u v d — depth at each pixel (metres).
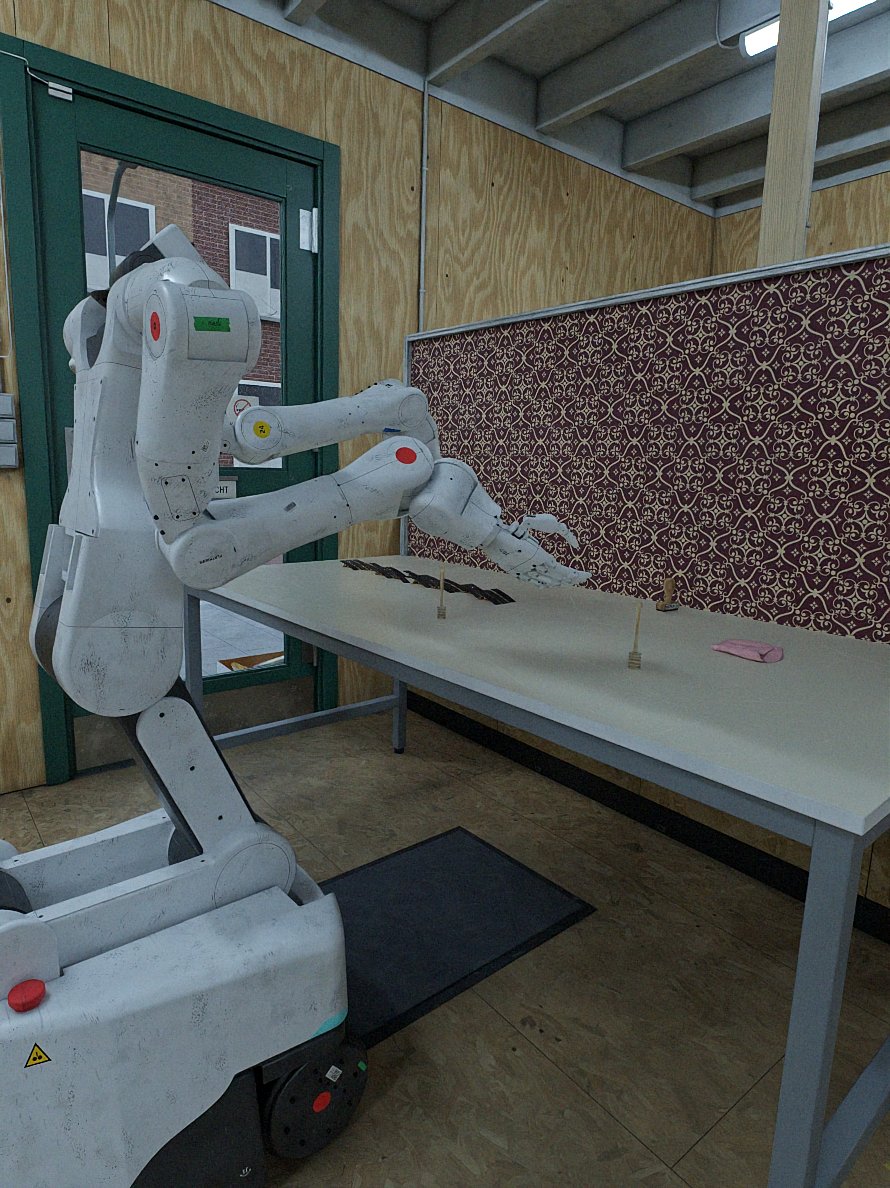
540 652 1.228
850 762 0.792
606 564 1.844
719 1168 1.065
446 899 1.702
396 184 2.685
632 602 1.718
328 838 1.976
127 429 0.922
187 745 1.032
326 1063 1.048
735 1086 1.210
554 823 2.096
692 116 3.103
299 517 0.918
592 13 2.562
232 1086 0.933
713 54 2.452
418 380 2.357
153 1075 0.873
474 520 1.001
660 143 3.237
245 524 0.876
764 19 2.258
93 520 0.889
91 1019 0.847
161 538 0.881
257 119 2.320
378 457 0.975
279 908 1.055
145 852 1.151
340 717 2.369
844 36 2.605
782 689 1.056
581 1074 1.226
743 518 1.554
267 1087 1.010
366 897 1.701
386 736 2.728
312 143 2.447
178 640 0.966
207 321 0.751
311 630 1.454
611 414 1.791
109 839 1.109
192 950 0.959
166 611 0.950
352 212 2.591
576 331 1.850
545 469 1.972
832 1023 0.731
